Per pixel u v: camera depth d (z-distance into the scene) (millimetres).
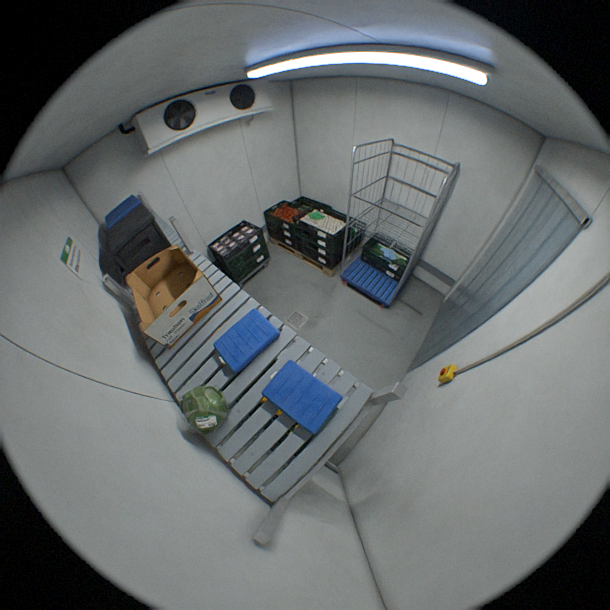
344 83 1145
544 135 411
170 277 821
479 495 240
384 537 354
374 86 1043
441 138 1135
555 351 285
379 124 1389
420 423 893
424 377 1377
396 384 387
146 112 575
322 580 164
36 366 108
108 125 412
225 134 1433
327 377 594
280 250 2996
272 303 2523
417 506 392
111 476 134
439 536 219
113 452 178
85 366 255
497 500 182
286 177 2517
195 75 391
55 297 237
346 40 246
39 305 165
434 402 921
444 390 905
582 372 162
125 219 759
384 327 2314
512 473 205
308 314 2431
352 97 1259
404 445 857
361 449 1428
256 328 648
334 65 650
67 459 78
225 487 363
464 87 461
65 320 252
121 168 878
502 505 160
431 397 1006
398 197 1977
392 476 692
